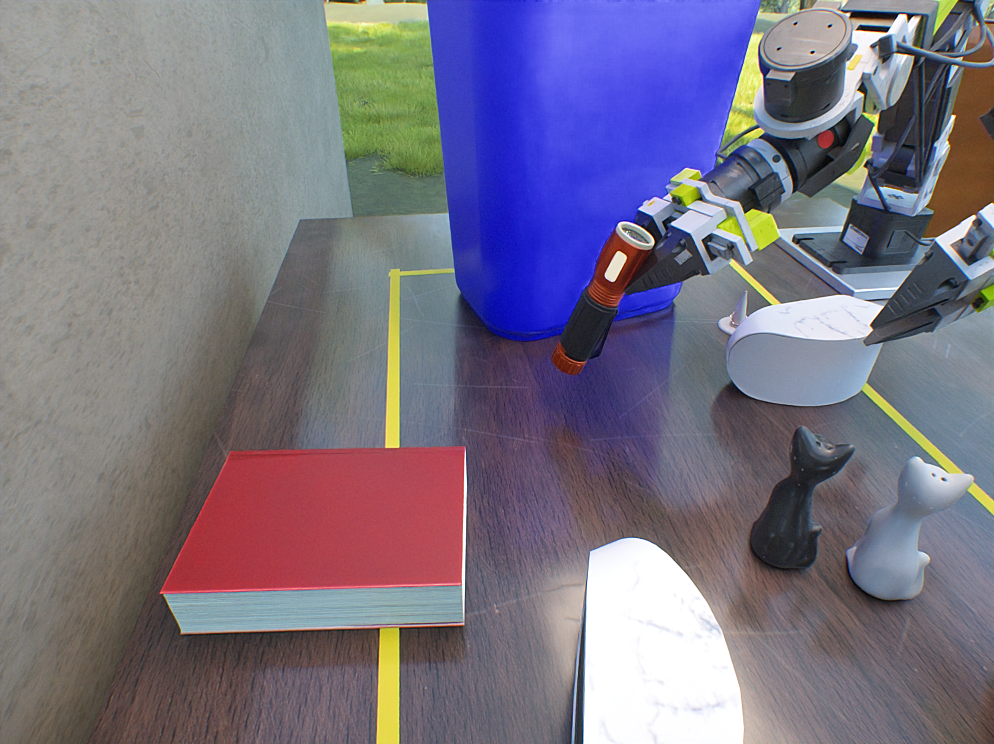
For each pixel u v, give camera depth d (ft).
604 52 1.758
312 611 1.281
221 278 2.974
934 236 7.158
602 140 1.924
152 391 2.114
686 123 2.031
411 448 1.584
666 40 1.824
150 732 1.135
